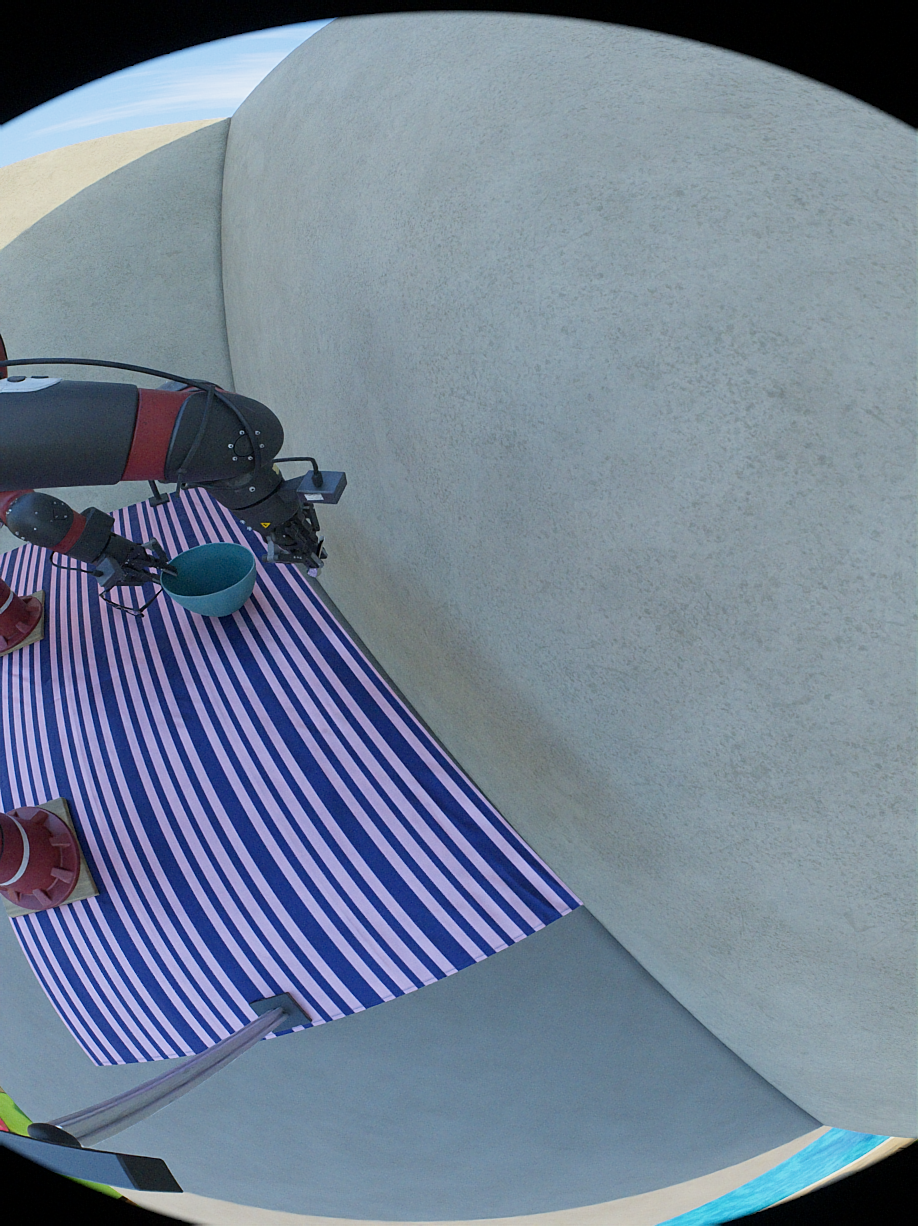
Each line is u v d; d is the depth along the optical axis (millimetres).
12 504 476
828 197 89
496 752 1147
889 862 302
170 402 234
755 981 547
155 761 629
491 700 1019
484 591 818
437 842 589
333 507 1359
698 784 552
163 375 223
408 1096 633
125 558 667
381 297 599
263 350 1291
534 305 391
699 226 193
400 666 1528
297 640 831
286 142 422
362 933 482
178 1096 103
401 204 403
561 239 298
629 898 875
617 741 677
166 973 387
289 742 684
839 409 226
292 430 1384
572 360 405
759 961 528
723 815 527
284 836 574
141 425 224
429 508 843
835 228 113
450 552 857
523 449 551
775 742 418
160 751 643
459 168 284
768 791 445
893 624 267
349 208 488
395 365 685
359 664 803
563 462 506
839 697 334
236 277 1213
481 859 574
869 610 283
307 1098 584
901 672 272
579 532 546
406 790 644
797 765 399
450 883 546
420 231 425
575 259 308
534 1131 510
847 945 352
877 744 307
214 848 545
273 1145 374
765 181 111
